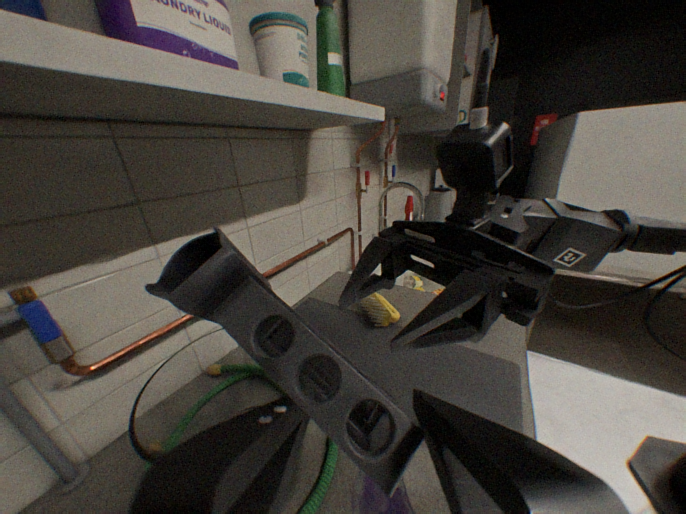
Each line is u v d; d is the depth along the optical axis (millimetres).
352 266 1082
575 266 272
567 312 2058
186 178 481
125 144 396
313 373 182
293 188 732
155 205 444
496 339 612
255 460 70
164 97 272
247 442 70
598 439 466
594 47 2305
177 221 480
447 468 89
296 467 387
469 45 1419
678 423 484
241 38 532
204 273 128
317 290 879
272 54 445
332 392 185
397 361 563
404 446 96
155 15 285
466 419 85
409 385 504
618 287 2349
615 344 1716
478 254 231
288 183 712
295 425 102
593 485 52
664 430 474
